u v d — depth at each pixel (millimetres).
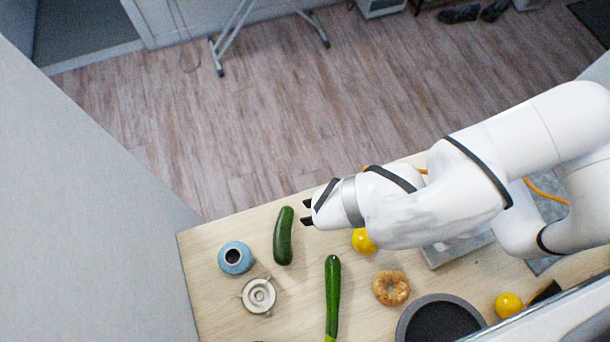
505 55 2206
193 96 2057
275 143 1933
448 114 2018
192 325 715
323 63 2159
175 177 1849
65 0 2391
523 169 342
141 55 2184
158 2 1918
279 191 1821
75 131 484
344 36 2251
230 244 729
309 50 2201
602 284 308
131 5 1856
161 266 655
